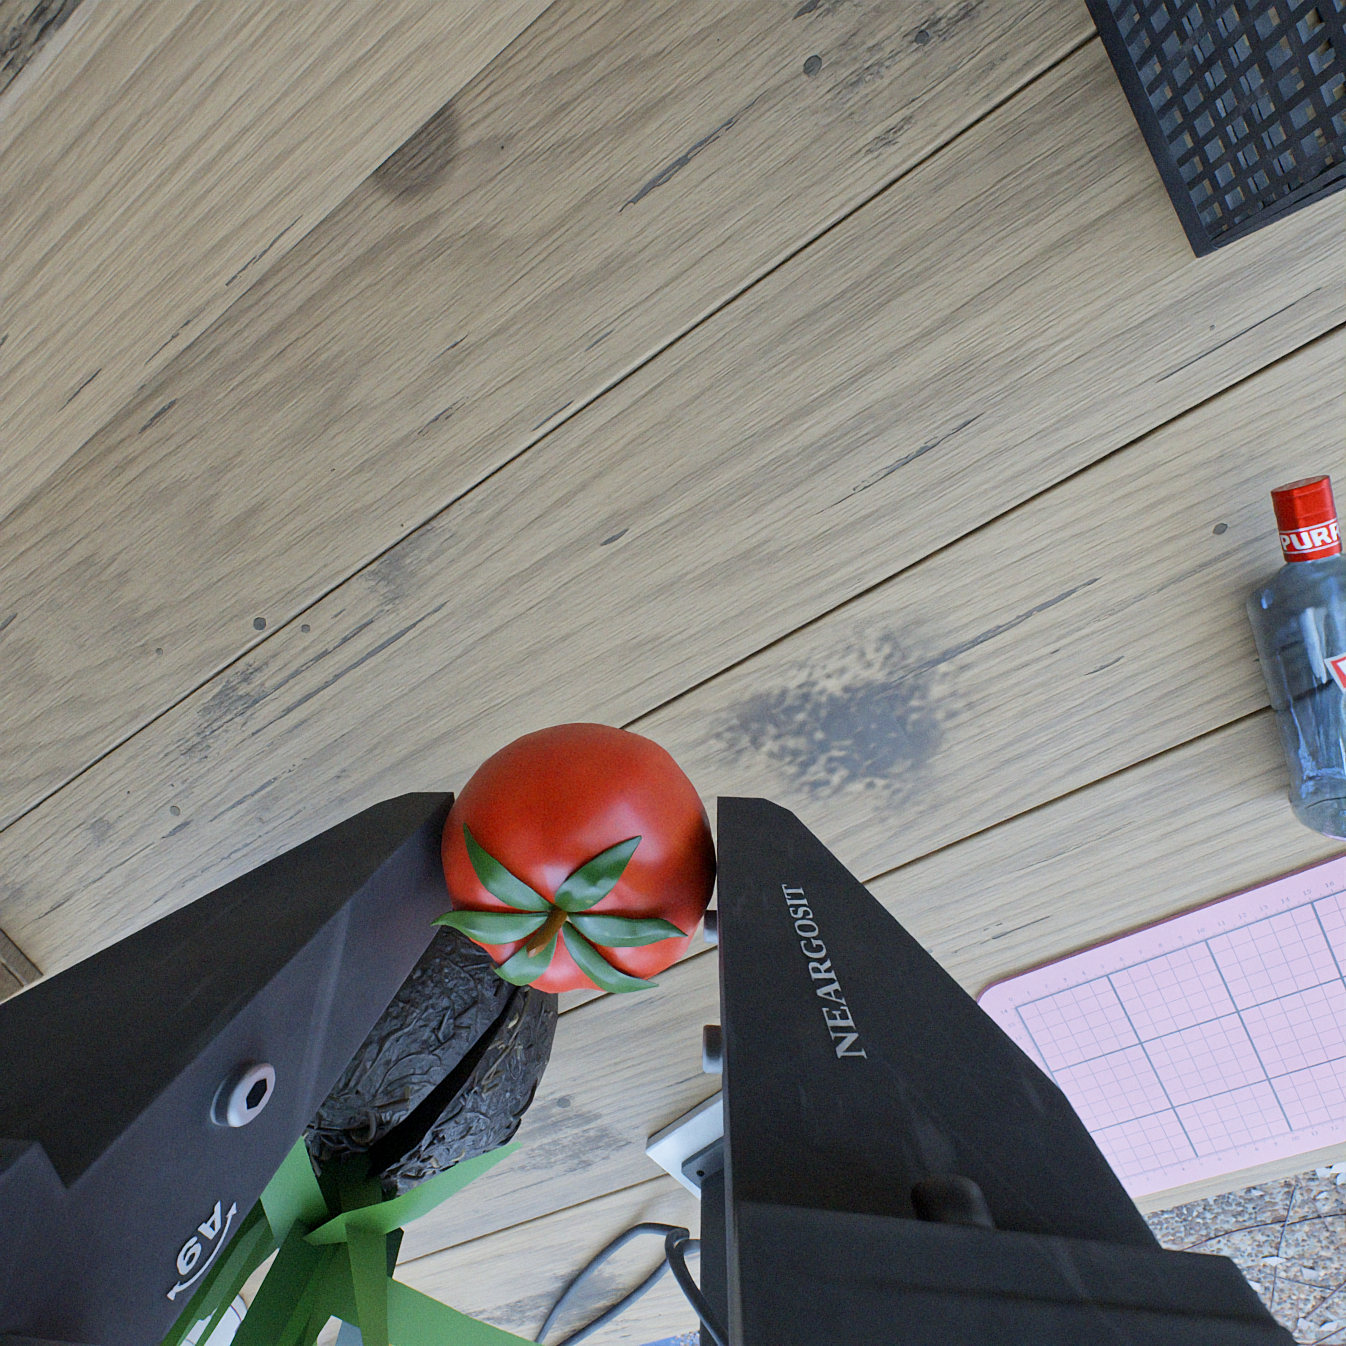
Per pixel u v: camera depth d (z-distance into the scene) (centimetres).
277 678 27.9
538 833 8.7
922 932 27.6
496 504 24.5
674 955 9.9
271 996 6.5
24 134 15.2
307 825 30.0
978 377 21.3
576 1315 37.9
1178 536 22.0
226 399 24.6
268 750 29.1
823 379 21.9
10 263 17.7
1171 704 23.6
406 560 25.6
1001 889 26.6
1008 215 20.0
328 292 23.1
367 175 21.5
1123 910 26.2
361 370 23.7
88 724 29.9
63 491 26.6
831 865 8.5
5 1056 5.7
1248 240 19.4
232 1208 6.0
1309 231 19.2
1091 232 19.8
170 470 25.8
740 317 21.7
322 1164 22.1
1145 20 17.0
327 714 28.1
